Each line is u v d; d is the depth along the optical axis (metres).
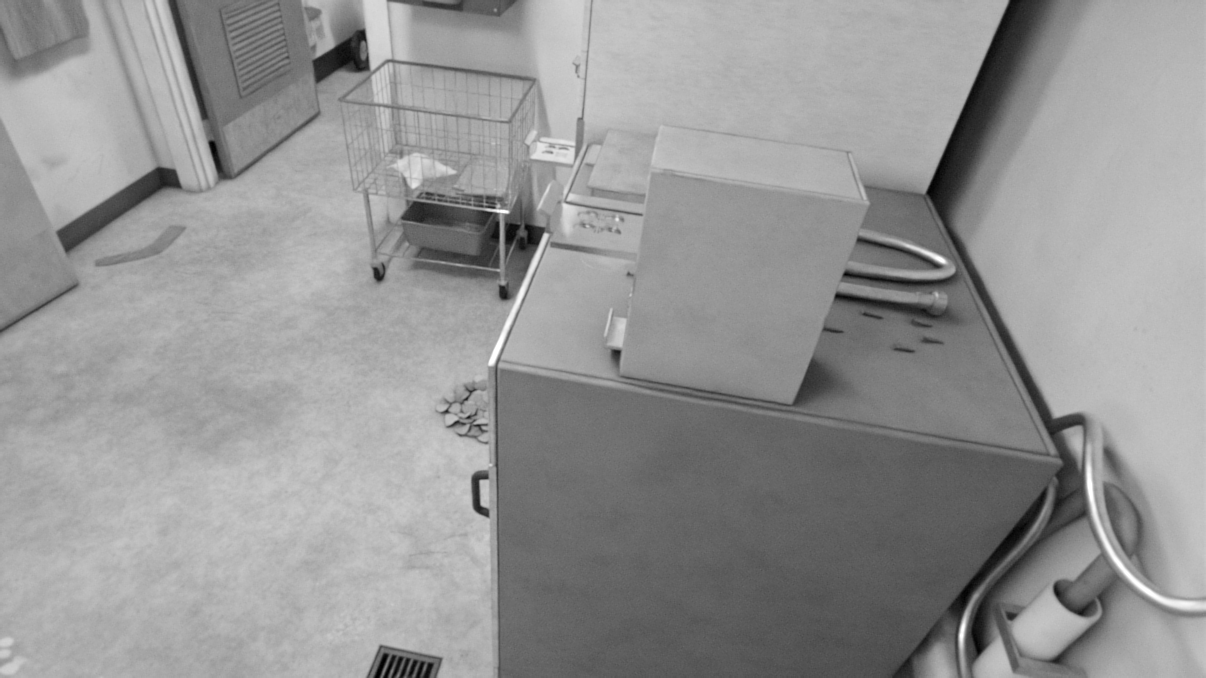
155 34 2.738
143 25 2.710
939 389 0.844
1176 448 0.770
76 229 2.747
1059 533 0.948
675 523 0.939
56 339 2.326
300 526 1.843
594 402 0.819
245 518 1.847
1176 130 0.852
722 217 0.660
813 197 0.632
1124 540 0.754
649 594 1.060
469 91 2.679
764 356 0.757
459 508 1.933
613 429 0.843
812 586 0.979
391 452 2.070
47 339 2.322
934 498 0.828
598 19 1.207
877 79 1.194
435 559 1.801
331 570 1.750
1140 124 0.921
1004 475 0.786
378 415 2.183
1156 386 0.816
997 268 1.244
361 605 1.684
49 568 1.686
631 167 1.137
